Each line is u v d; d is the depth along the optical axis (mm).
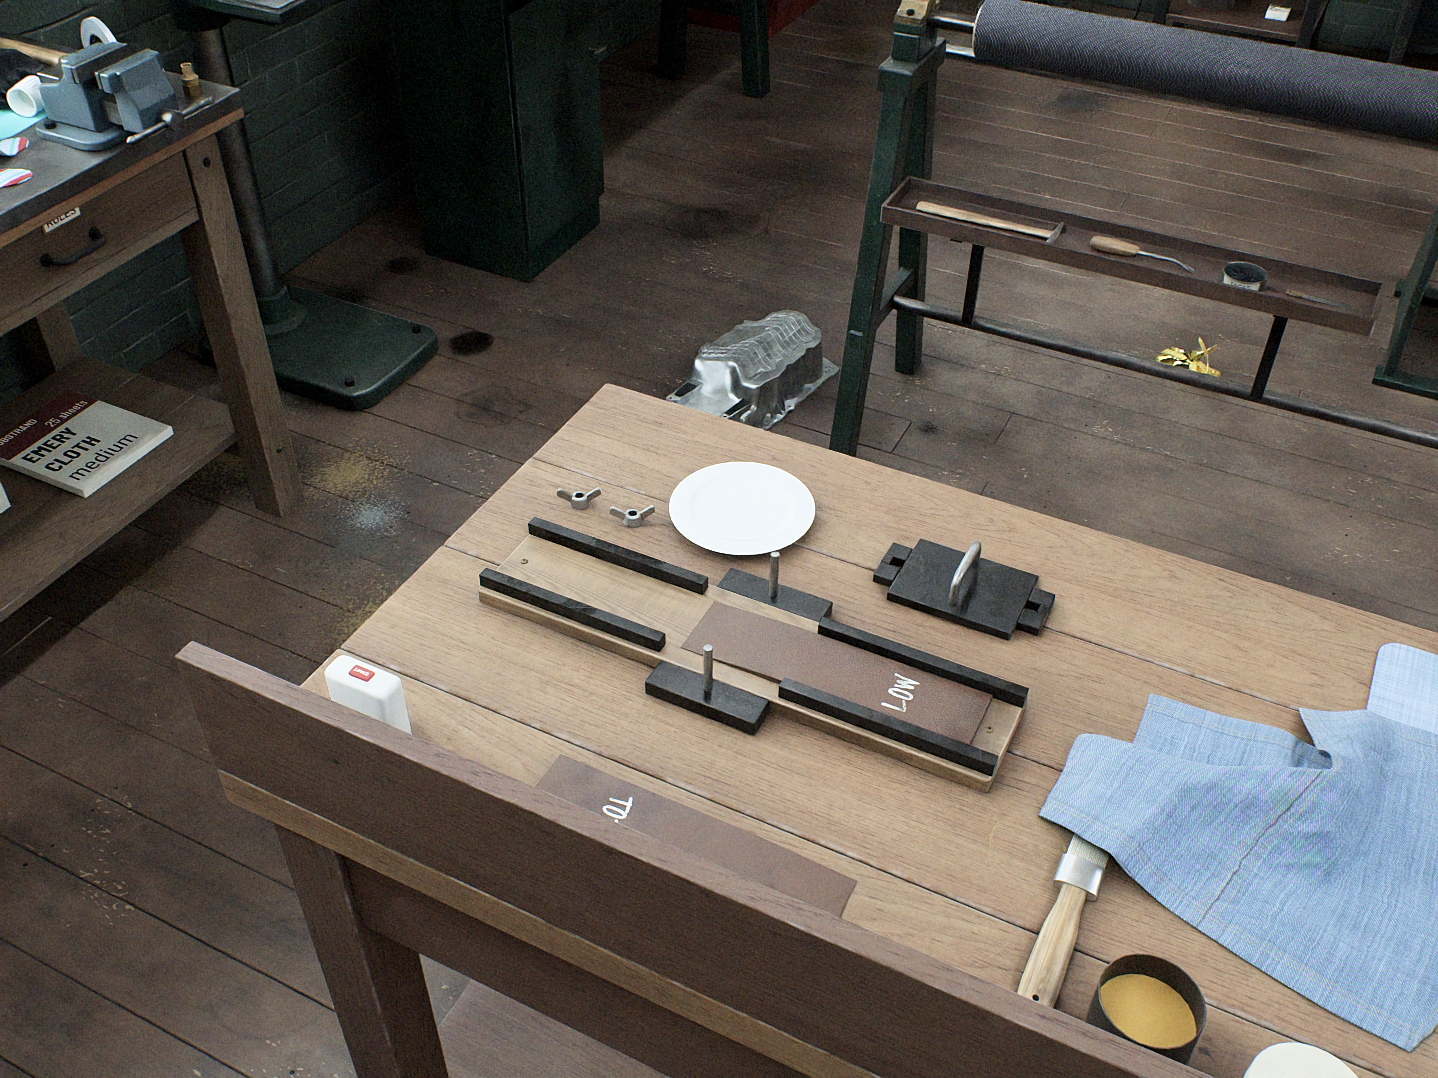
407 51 3340
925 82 2682
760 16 4389
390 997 1473
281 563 2765
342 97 3638
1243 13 4495
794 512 1527
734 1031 1100
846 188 4045
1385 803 1229
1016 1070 944
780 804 1233
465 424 3131
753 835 1199
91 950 2088
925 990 937
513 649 1381
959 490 1581
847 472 1605
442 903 1254
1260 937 1123
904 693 1304
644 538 1513
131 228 2281
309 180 3621
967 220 2600
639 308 3522
